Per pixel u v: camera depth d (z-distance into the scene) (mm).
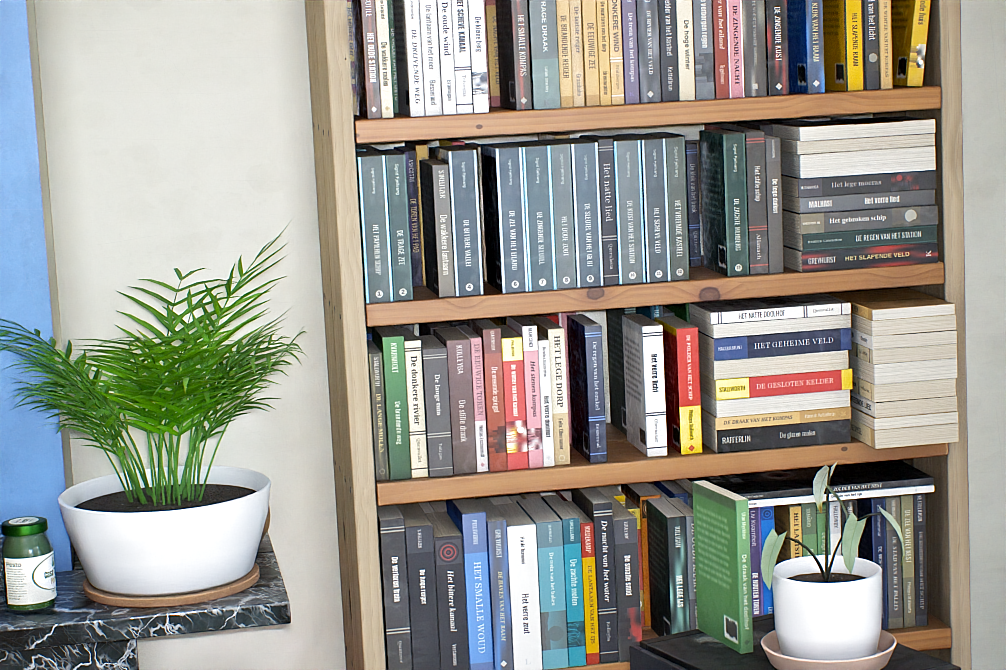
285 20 2738
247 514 2349
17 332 2456
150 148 2730
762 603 2695
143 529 2294
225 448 2801
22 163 2431
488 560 2608
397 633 2596
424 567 2591
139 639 2816
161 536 2297
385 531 2576
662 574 2704
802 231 2618
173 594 2334
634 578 2640
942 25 2616
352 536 2616
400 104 2607
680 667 2258
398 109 2646
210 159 2745
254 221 2767
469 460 2594
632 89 2566
